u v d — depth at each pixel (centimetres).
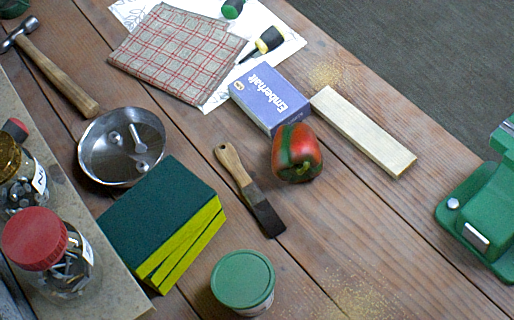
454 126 196.1
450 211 86.9
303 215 93.0
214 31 120.5
